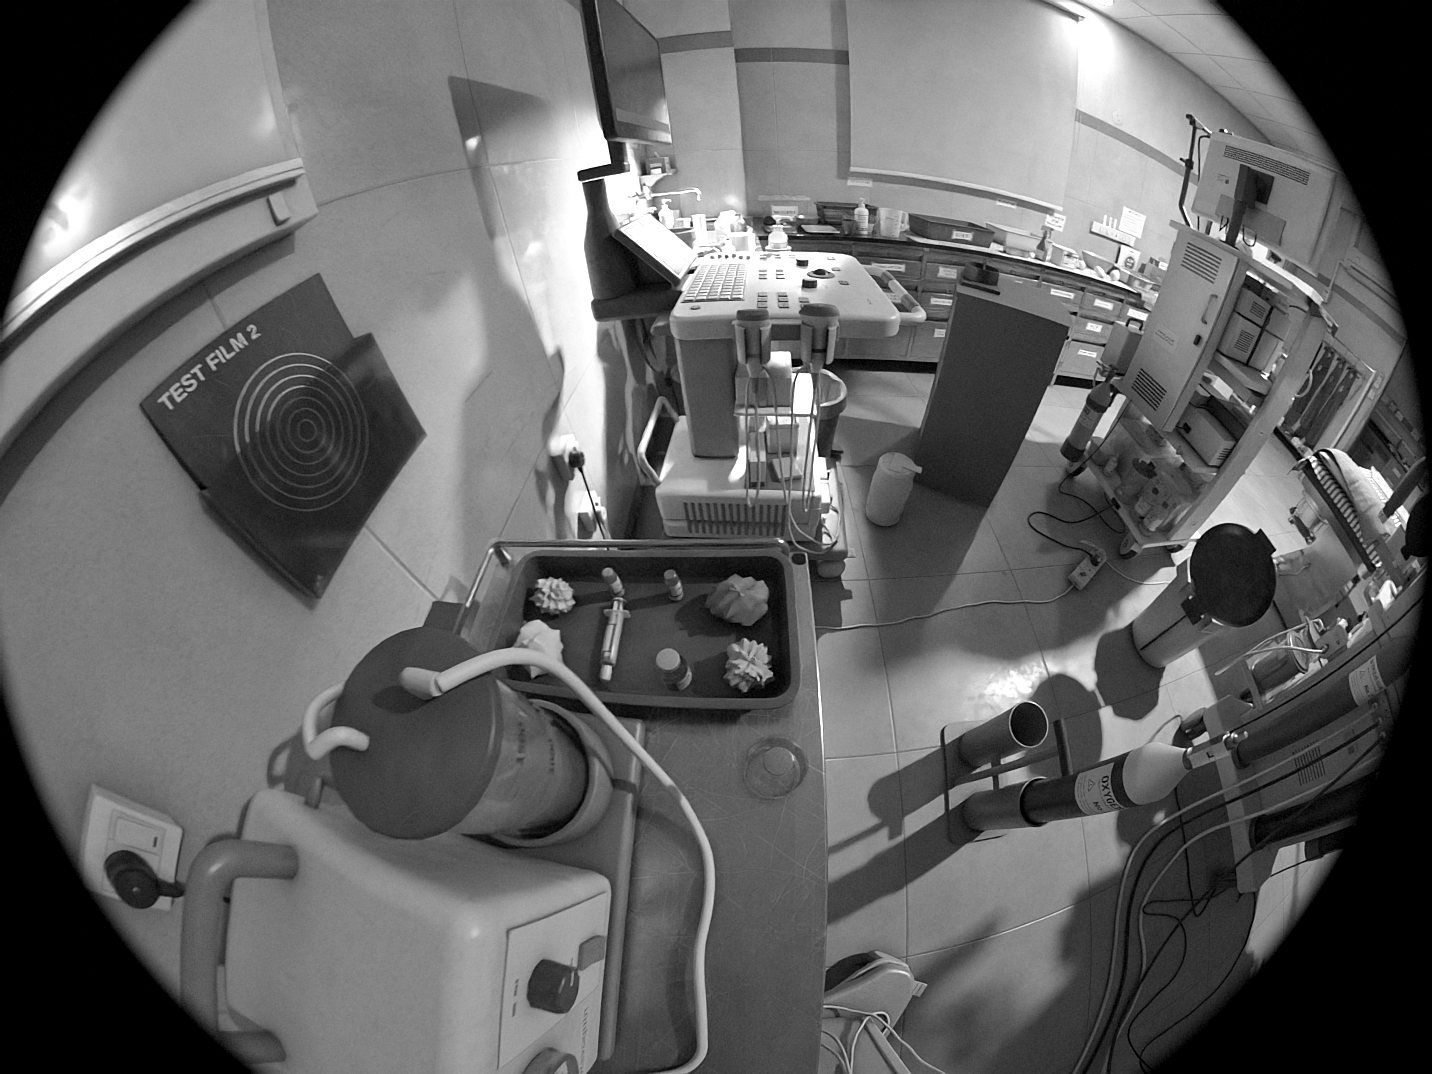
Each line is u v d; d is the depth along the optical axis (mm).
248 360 212
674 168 1724
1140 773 300
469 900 108
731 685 361
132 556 109
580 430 1073
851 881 718
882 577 1339
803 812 293
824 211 1891
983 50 1047
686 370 1013
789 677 352
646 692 384
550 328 869
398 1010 53
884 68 1325
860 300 694
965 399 1255
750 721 358
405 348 437
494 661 174
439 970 73
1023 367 1049
